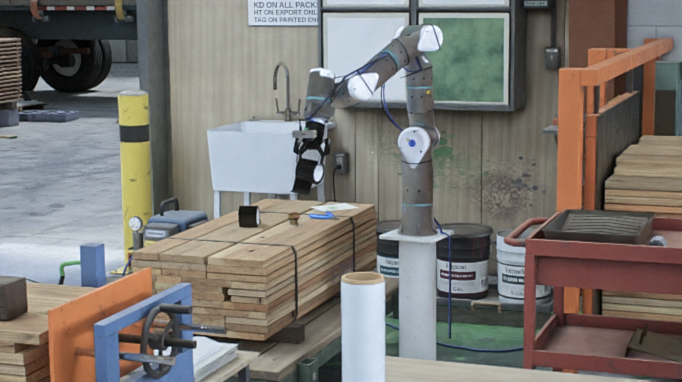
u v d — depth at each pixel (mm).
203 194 8199
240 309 4871
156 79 8065
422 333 5238
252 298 4848
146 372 3198
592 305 5107
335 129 7829
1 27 18310
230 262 4850
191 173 8205
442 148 7617
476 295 7012
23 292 3295
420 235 5167
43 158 12768
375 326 2735
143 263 4978
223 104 8056
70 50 19570
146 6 7912
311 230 5366
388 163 7748
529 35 7344
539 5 7098
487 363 5924
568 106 4917
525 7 7126
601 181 5119
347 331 2745
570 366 4137
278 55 7881
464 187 7610
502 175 7522
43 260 8176
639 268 4044
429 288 5222
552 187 7432
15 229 9190
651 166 5289
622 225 4366
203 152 8154
